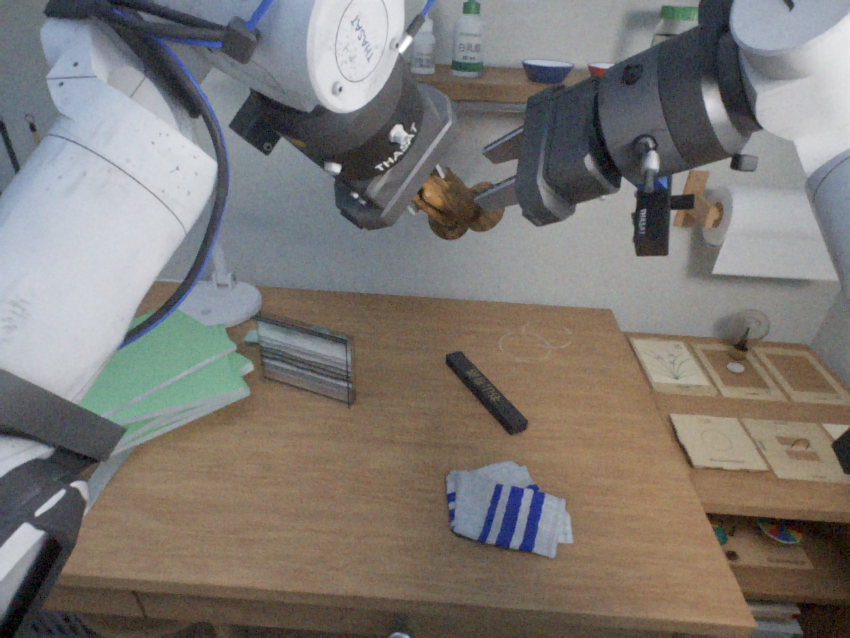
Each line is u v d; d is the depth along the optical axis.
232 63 0.249
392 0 0.232
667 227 0.427
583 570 0.561
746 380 0.934
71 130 0.207
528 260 1.000
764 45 0.274
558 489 0.650
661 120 0.339
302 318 0.945
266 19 0.211
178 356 0.732
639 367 0.952
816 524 0.948
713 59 0.318
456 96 0.692
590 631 0.579
